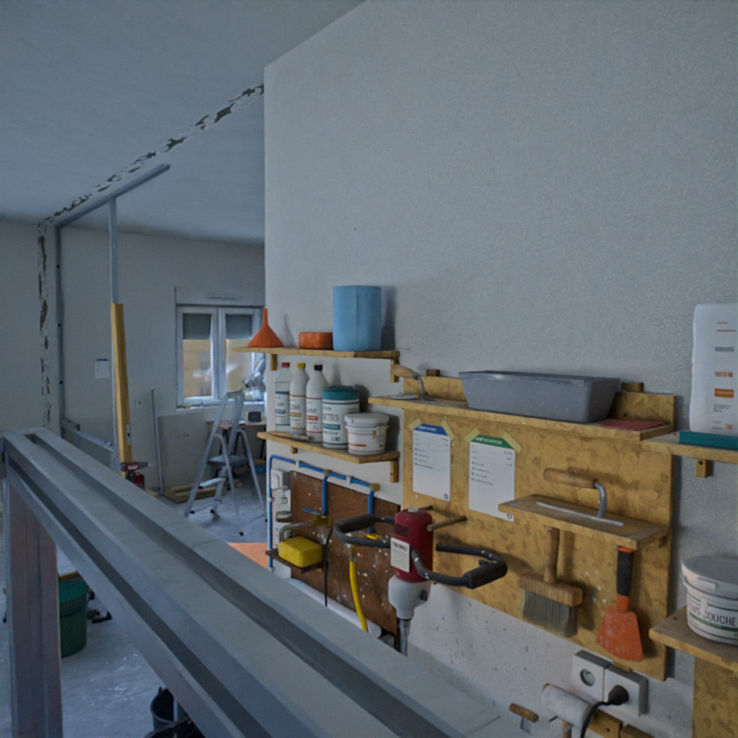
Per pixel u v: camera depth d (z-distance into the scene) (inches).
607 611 51.12
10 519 21.59
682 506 49.06
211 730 7.56
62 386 246.25
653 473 49.41
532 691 61.07
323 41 84.53
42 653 22.58
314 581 89.76
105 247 254.73
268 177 97.21
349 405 76.71
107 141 134.54
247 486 283.31
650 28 49.63
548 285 58.04
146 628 9.55
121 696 119.44
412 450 71.46
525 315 60.19
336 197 83.47
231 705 7.52
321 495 87.55
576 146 55.22
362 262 79.61
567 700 54.39
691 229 47.77
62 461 18.49
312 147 87.48
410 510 63.66
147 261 266.33
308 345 79.27
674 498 49.53
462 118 65.55
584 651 56.10
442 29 67.31
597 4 53.12
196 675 8.18
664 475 48.72
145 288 266.31
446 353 68.61
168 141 134.99
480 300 64.54
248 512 242.46
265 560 189.72
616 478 51.90
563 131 56.19
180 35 86.30
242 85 104.02
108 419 258.67
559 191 56.75
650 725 51.69
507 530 61.10
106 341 256.72
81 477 16.61
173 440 274.14
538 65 57.99
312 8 79.11
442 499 67.90
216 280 287.69
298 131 90.12
